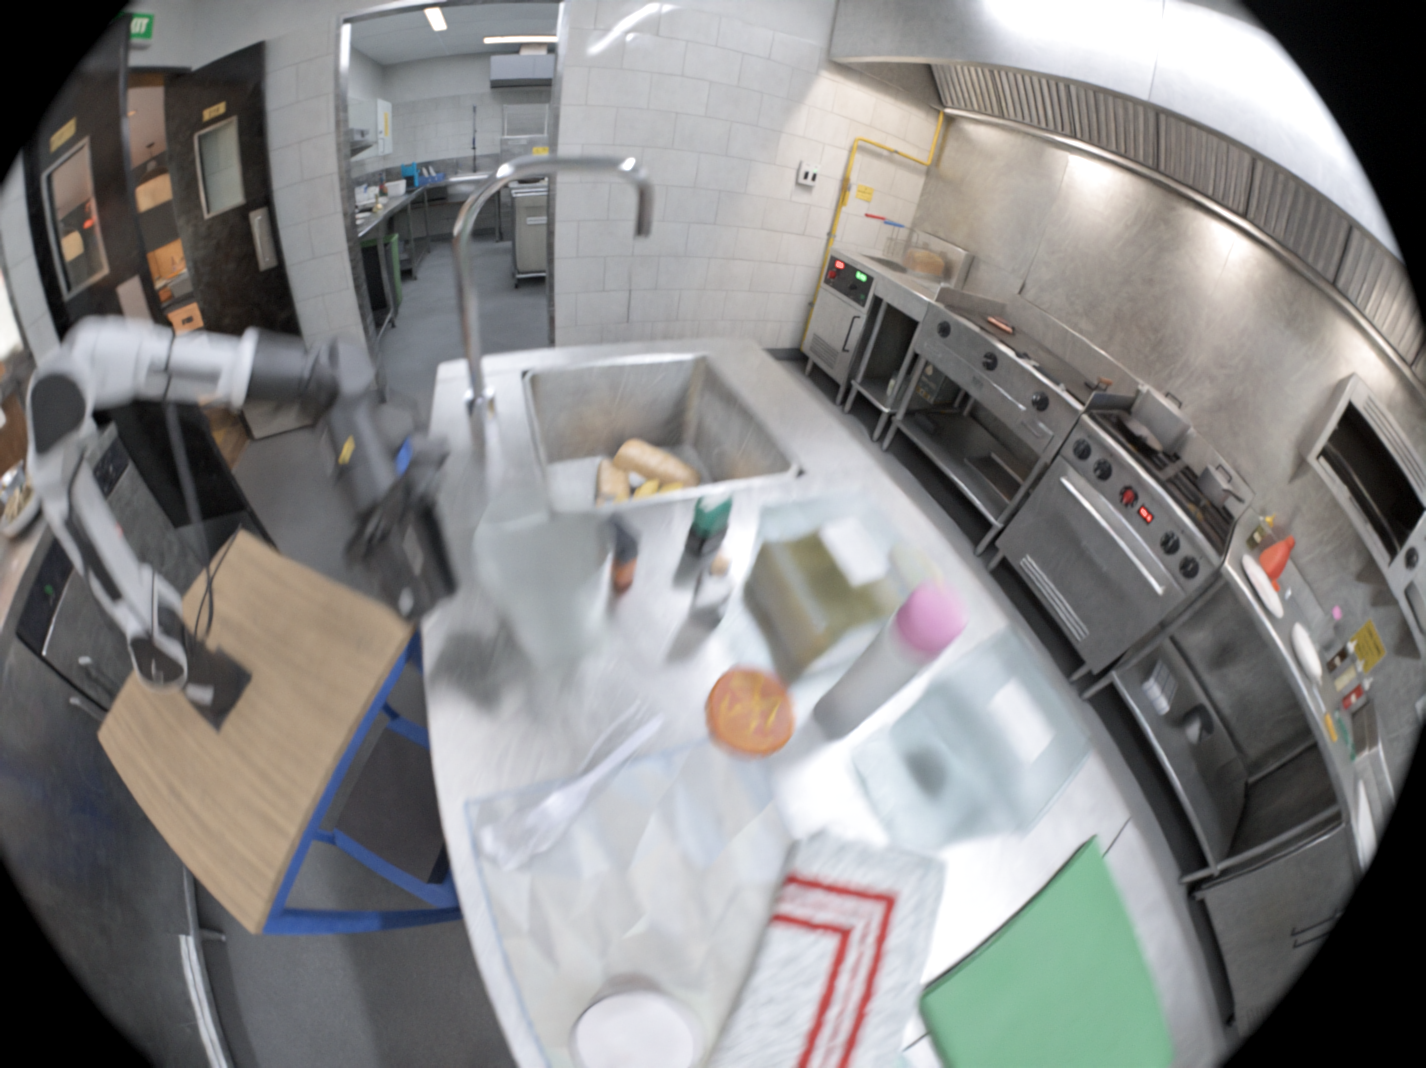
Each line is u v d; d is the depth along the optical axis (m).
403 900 0.780
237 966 0.424
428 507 0.315
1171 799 1.031
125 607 0.199
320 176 1.250
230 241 1.147
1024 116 1.356
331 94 0.992
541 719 0.398
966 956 0.251
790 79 1.647
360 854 0.737
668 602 0.512
